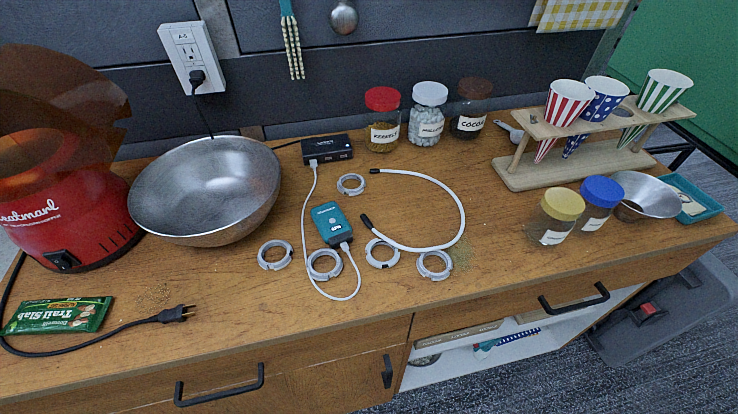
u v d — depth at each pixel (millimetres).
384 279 525
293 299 501
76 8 513
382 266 534
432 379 1073
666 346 1250
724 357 1222
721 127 959
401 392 1142
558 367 1199
